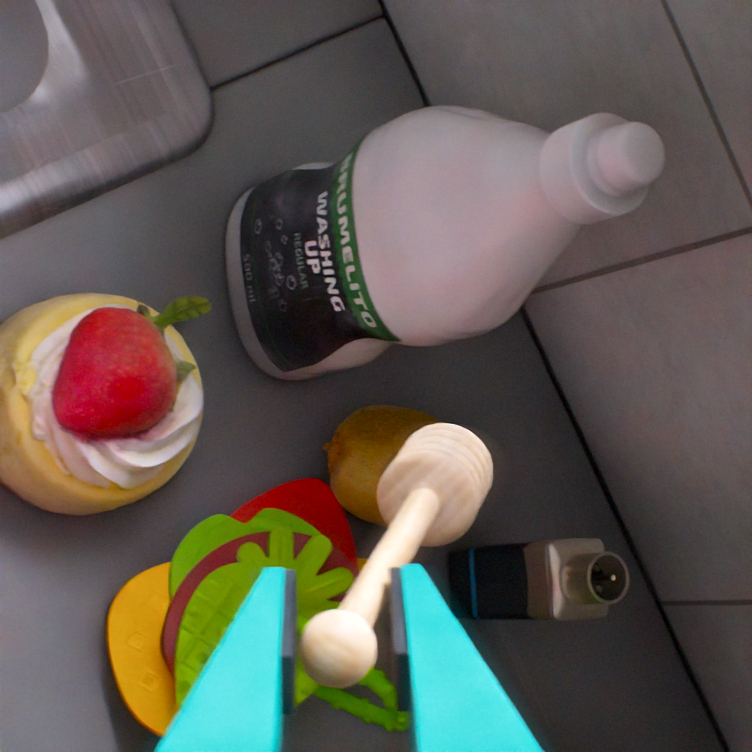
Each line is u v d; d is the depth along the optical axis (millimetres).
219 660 265
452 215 543
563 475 742
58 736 616
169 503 648
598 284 696
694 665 761
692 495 709
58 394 570
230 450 663
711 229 633
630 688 747
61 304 598
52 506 608
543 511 735
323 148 700
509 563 666
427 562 702
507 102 690
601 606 650
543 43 658
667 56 612
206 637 612
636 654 751
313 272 614
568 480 743
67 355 575
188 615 613
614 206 502
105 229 648
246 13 689
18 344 589
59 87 643
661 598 758
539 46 661
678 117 621
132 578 637
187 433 605
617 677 744
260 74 690
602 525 750
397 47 725
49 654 617
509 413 732
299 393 681
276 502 663
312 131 699
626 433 725
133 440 590
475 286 547
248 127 684
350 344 621
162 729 612
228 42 684
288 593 289
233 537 641
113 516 636
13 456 591
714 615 734
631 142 489
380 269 571
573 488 744
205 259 667
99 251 645
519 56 672
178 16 674
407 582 292
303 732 665
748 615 716
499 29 674
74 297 603
